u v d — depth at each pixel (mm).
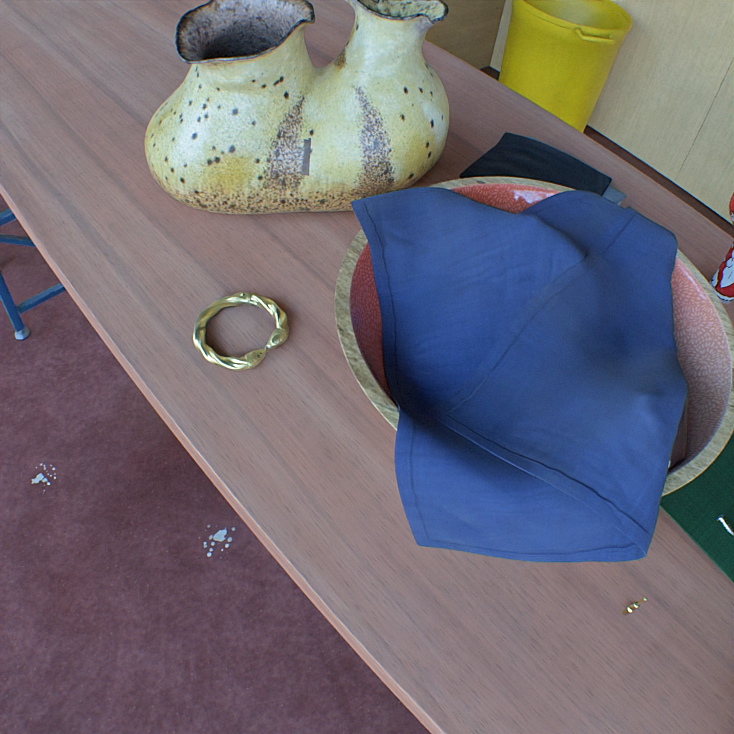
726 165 2393
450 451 378
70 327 1847
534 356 441
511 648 407
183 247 595
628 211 525
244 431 486
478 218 474
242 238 609
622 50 2477
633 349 444
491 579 435
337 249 612
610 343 445
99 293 552
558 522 368
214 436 481
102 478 1577
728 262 598
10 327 1825
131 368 511
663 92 2441
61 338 1820
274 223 626
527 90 2419
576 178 706
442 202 495
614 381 394
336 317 433
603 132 2779
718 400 428
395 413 393
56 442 1620
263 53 485
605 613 426
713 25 2108
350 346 419
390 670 392
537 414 410
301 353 535
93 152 673
